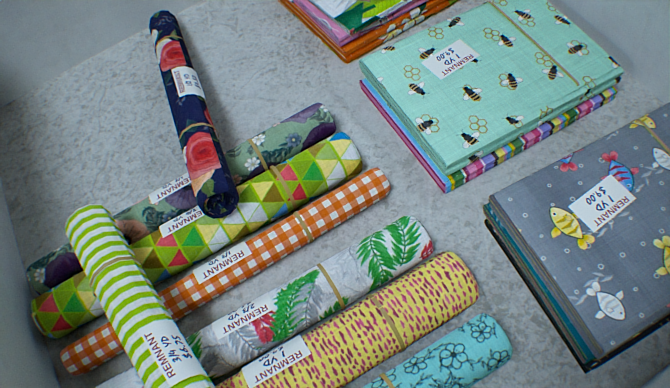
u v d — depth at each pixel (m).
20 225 0.501
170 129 0.539
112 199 0.505
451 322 0.414
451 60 0.495
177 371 0.332
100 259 0.382
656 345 0.385
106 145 0.539
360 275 0.406
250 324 0.392
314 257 0.454
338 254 0.421
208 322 0.434
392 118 0.499
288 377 0.362
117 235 0.402
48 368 0.415
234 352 0.388
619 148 0.418
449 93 0.477
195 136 0.448
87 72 0.597
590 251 0.378
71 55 0.593
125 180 0.514
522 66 0.485
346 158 0.459
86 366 0.406
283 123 0.488
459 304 0.388
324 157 0.456
